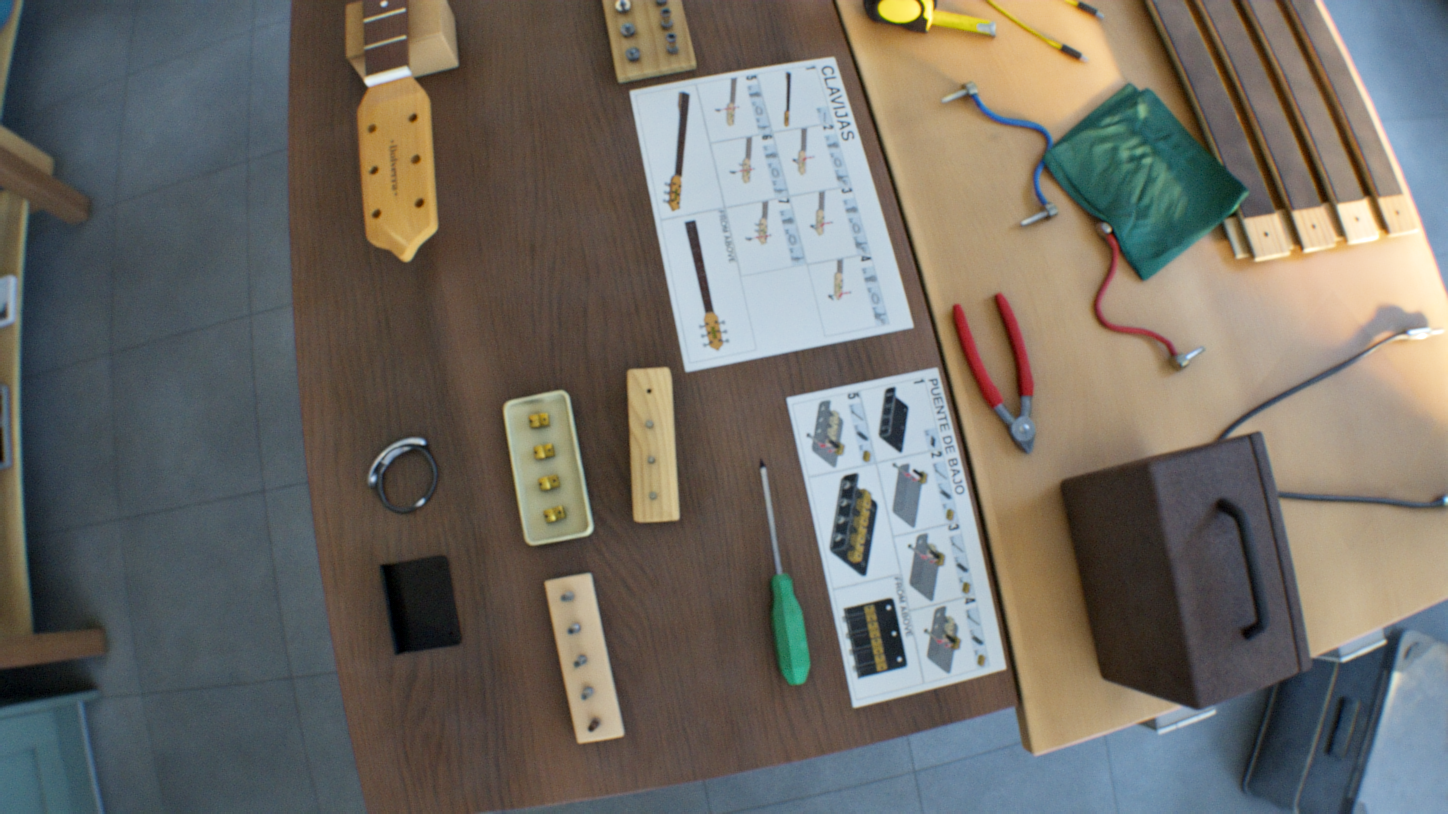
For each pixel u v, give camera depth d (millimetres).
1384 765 1085
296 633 1487
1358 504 684
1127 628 588
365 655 668
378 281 734
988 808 1416
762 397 710
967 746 1441
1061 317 722
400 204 666
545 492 691
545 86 772
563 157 756
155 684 1462
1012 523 687
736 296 727
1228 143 736
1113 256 726
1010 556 681
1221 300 725
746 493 694
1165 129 757
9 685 1453
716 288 728
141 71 1751
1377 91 1723
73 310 1626
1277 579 509
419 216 664
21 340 1613
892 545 684
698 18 786
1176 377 711
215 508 1536
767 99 766
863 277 730
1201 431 701
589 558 684
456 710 659
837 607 674
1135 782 1418
